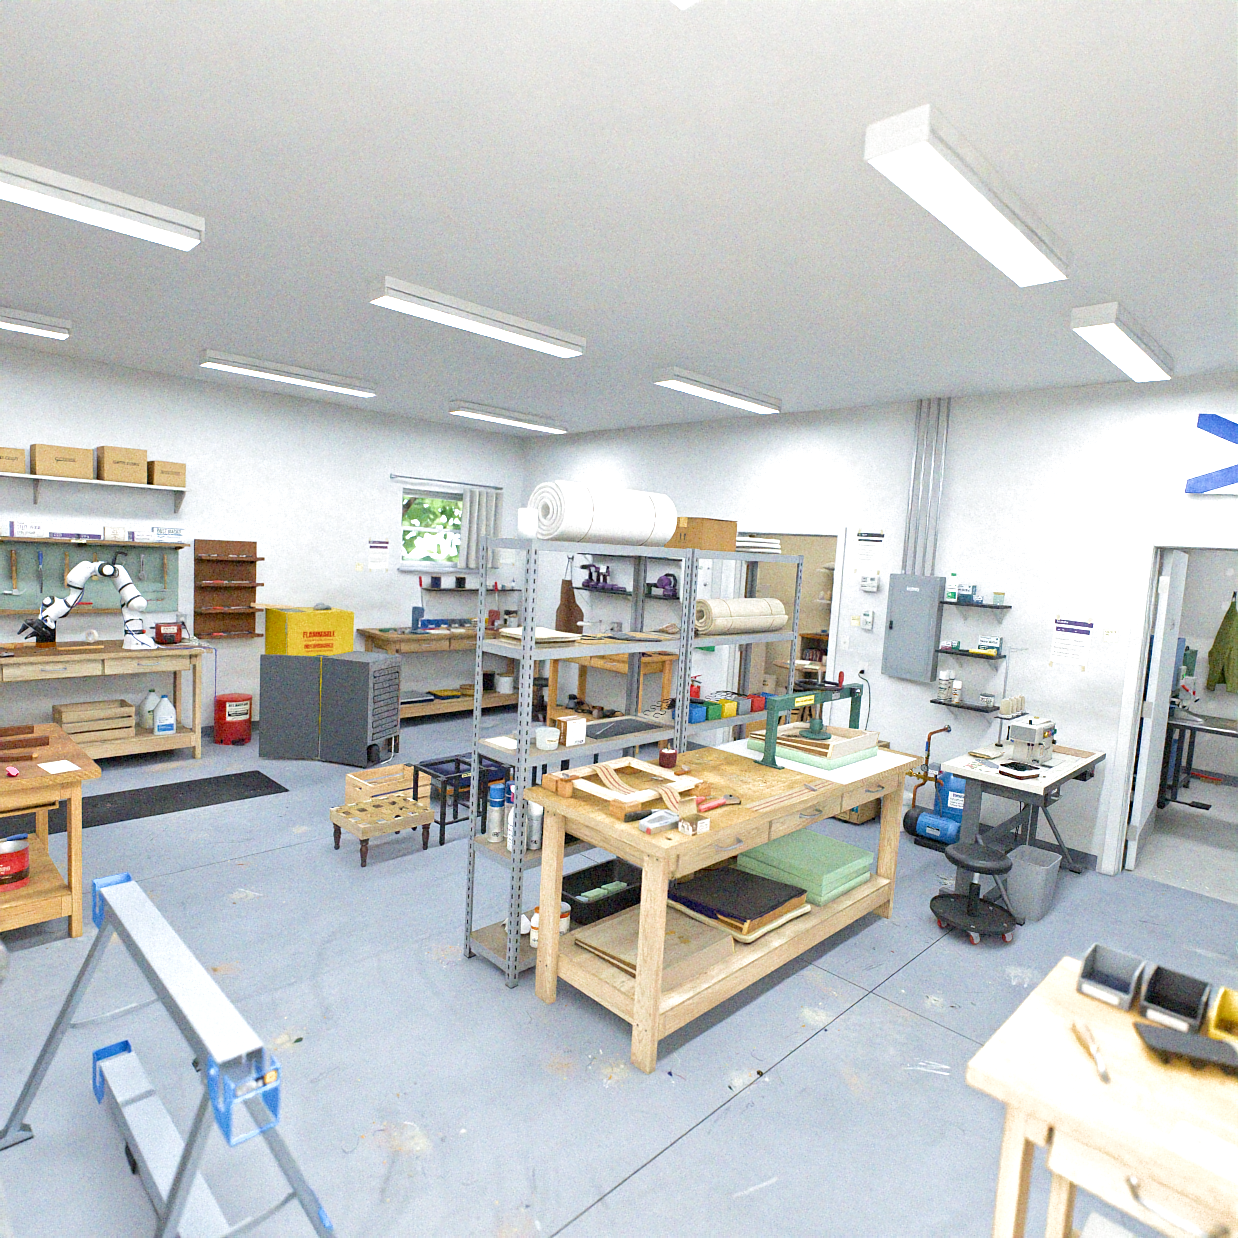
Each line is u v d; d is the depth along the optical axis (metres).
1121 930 4.045
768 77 1.898
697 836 2.675
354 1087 2.578
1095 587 4.794
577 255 3.139
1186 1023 1.676
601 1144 2.395
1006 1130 1.542
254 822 4.830
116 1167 2.206
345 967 3.284
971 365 4.493
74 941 3.363
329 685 6.079
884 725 5.790
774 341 4.230
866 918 4.013
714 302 3.629
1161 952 3.833
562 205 2.683
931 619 5.456
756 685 10.131
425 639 7.424
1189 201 2.396
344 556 7.382
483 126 2.199
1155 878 4.772
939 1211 2.219
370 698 6.002
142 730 6.002
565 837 3.377
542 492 3.279
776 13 1.672
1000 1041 1.614
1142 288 3.141
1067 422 4.880
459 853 4.538
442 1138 2.382
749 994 3.258
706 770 3.490
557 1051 2.821
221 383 6.464
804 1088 2.701
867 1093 2.694
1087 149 2.136
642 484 7.465
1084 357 4.191
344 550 7.376
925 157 2.055
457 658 8.410
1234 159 2.144
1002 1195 1.550
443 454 8.017
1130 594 4.665
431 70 1.949
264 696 6.061
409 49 1.870
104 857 4.210
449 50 1.865
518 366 5.197
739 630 4.163
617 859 4.011
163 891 3.863
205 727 6.665
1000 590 5.187
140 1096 2.302
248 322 4.472
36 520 5.688
